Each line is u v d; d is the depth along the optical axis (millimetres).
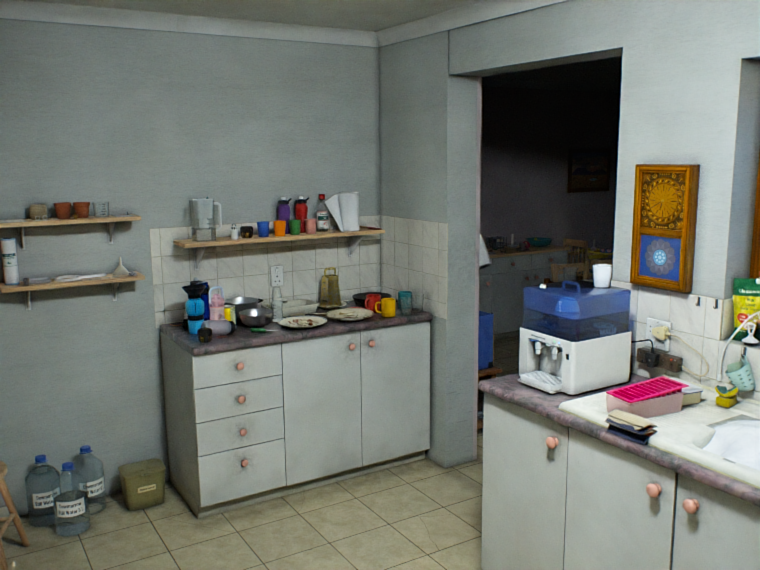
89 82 3607
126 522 3653
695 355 2743
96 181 3690
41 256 3609
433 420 4301
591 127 7908
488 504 2983
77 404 3800
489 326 4583
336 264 4474
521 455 2776
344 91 4333
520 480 2795
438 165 4007
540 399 2695
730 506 2036
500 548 2944
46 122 3534
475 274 4152
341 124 4354
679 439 2261
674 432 2318
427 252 4181
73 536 3524
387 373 4089
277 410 3765
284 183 4220
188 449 3710
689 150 2687
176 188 3903
